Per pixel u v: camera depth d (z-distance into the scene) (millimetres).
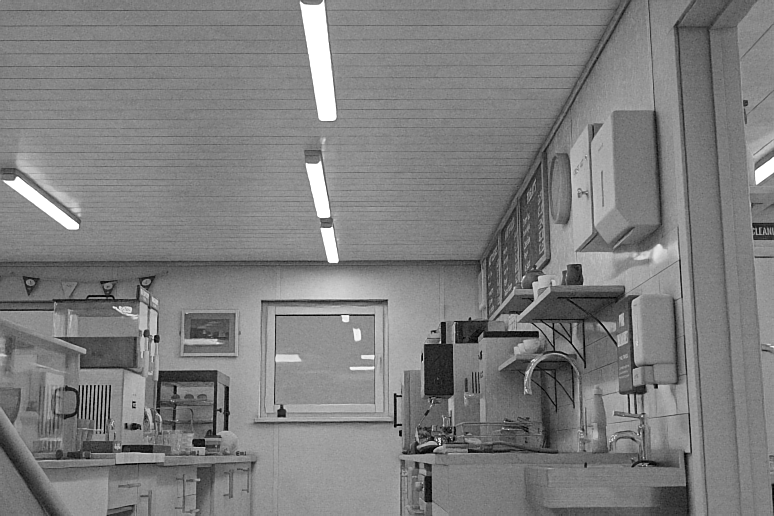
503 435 4129
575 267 3412
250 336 7718
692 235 2666
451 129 4680
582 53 3800
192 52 3771
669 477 2698
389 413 7620
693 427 2616
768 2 3378
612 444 2900
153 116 4479
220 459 5760
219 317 7734
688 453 2698
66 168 5280
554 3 3377
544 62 3885
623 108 3384
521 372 4627
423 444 4886
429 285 7802
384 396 7753
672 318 2783
